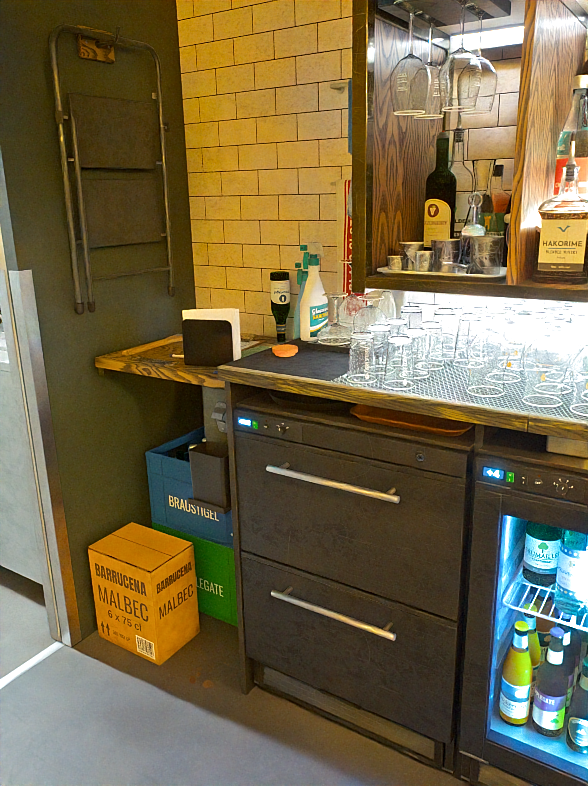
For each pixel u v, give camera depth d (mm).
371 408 1567
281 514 1639
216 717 1807
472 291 1318
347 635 1622
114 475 2152
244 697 1877
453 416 1287
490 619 1392
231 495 1710
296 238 2075
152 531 2140
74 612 2086
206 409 1784
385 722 1657
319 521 1578
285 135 2004
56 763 1670
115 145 1896
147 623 1986
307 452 1544
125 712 1831
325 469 1528
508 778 1495
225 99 2087
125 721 1800
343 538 1551
